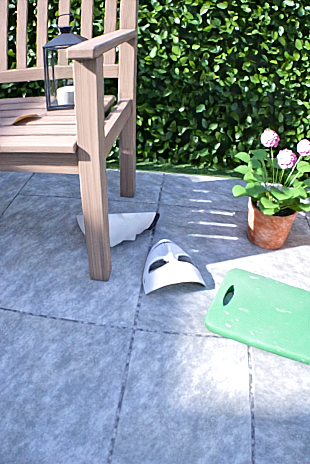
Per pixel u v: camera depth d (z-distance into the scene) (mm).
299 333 854
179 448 646
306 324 878
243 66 1315
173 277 975
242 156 1140
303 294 967
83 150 792
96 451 633
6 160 837
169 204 1379
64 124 899
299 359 803
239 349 855
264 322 887
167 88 1470
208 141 1575
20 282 1018
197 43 1311
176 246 1086
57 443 639
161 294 1003
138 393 753
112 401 734
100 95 729
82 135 770
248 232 1204
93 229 926
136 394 751
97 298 984
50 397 729
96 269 1010
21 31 1056
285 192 973
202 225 1273
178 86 1483
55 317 924
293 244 1199
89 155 799
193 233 1234
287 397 736
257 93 1434
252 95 1425
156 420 699
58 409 707
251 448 640
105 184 883
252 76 1349
